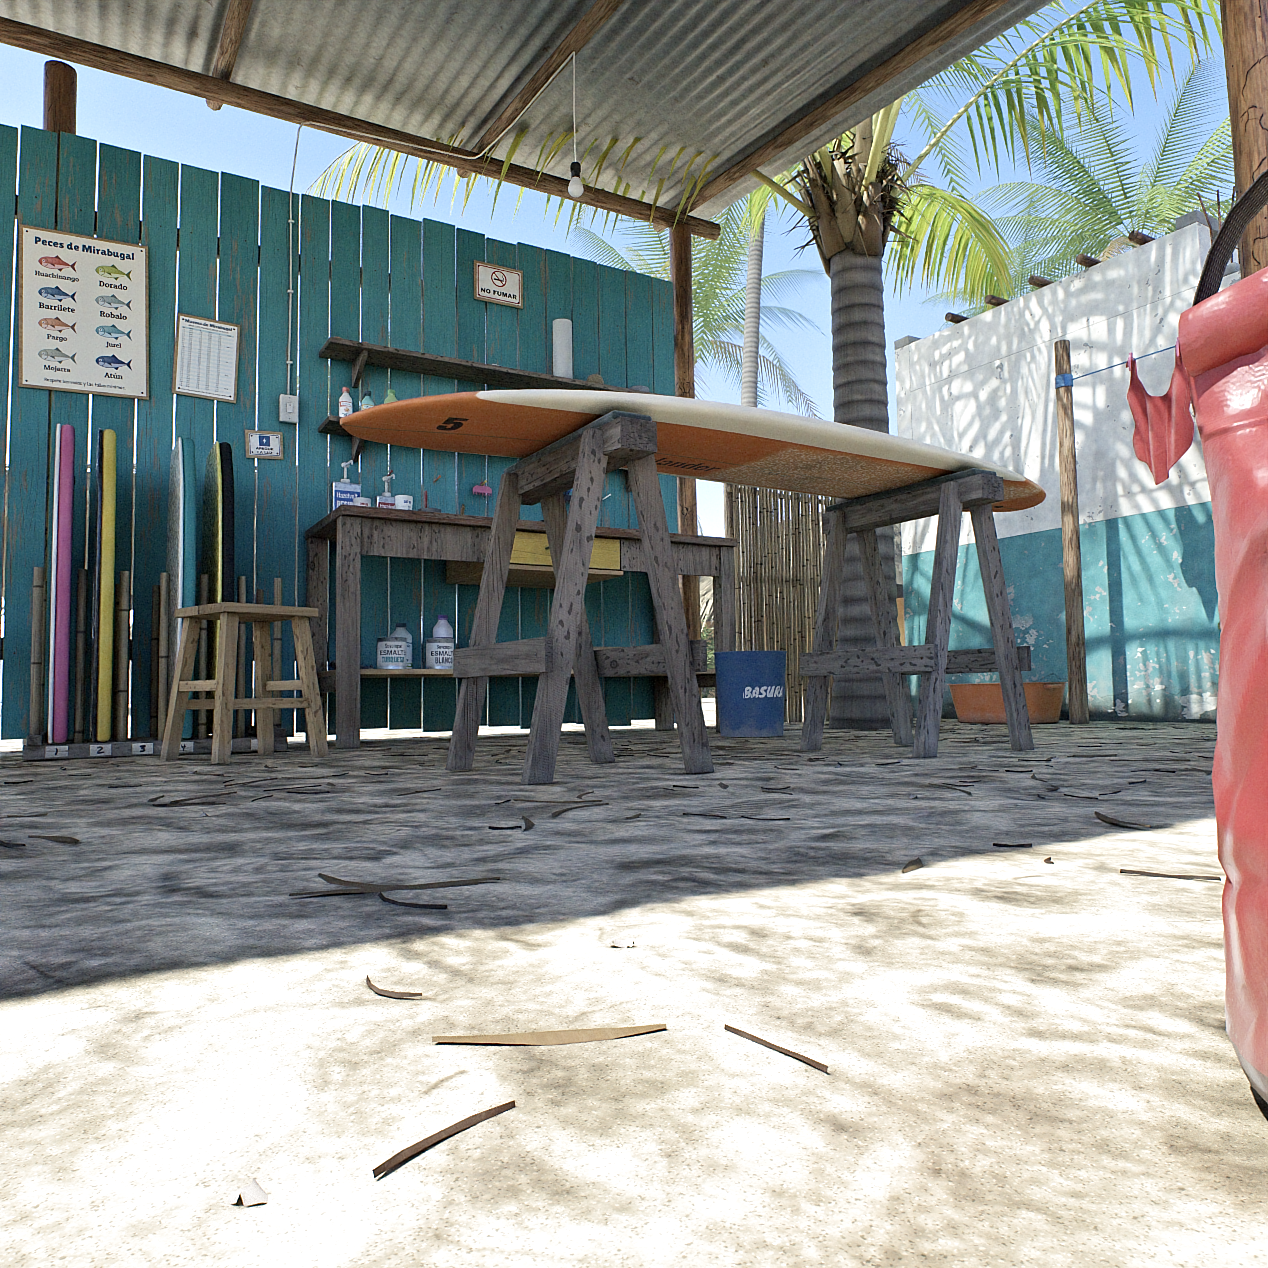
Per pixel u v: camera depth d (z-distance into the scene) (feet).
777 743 10.832
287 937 2.261
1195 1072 1.393
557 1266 0.957
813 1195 1.081
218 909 2.571
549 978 1.907
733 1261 0.951
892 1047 1.519
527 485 7.576
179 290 12.051
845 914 2.417
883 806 4.739
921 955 2.042
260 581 12.328
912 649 8.134
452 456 13.801
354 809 4.911
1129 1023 1.594
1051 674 16.113
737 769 7.028
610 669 7.831
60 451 9.853
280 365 12.635
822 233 15.137
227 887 2.886
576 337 15.004
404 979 1.933
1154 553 14.603
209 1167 1.183
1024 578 16.612
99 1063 1.527
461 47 12.291
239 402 12.342
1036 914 2.381
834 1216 1.037
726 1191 1.096
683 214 16.206
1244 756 1.220
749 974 1.929
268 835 4.018
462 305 14.039
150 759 9.582
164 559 11.768
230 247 12.407
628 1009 1.723
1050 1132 1.232
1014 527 16.810
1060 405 14.869
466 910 2.538
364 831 4.134
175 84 12.207
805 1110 1.295
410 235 13.692
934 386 18.448
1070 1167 1.138
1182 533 14.234
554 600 6.328
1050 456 16.210
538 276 14.722
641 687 15.187
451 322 13.929
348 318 13.154
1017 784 5.602
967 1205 1.054
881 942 2.149
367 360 13.050
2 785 6.633
